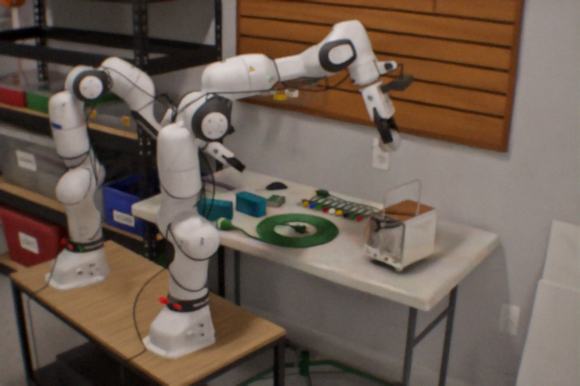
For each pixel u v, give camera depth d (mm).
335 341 3023
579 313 2329
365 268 2169
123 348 2054
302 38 2682
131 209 2885
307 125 2806
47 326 3204
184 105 1915
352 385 2860
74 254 2396
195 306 2055
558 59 2184
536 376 2438
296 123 2833
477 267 2556
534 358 2435
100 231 2432
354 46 1999
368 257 2206
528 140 2317
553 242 2355
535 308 2414
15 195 3315
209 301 2112
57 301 2296
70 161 2360
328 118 2741
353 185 2763
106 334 2121
